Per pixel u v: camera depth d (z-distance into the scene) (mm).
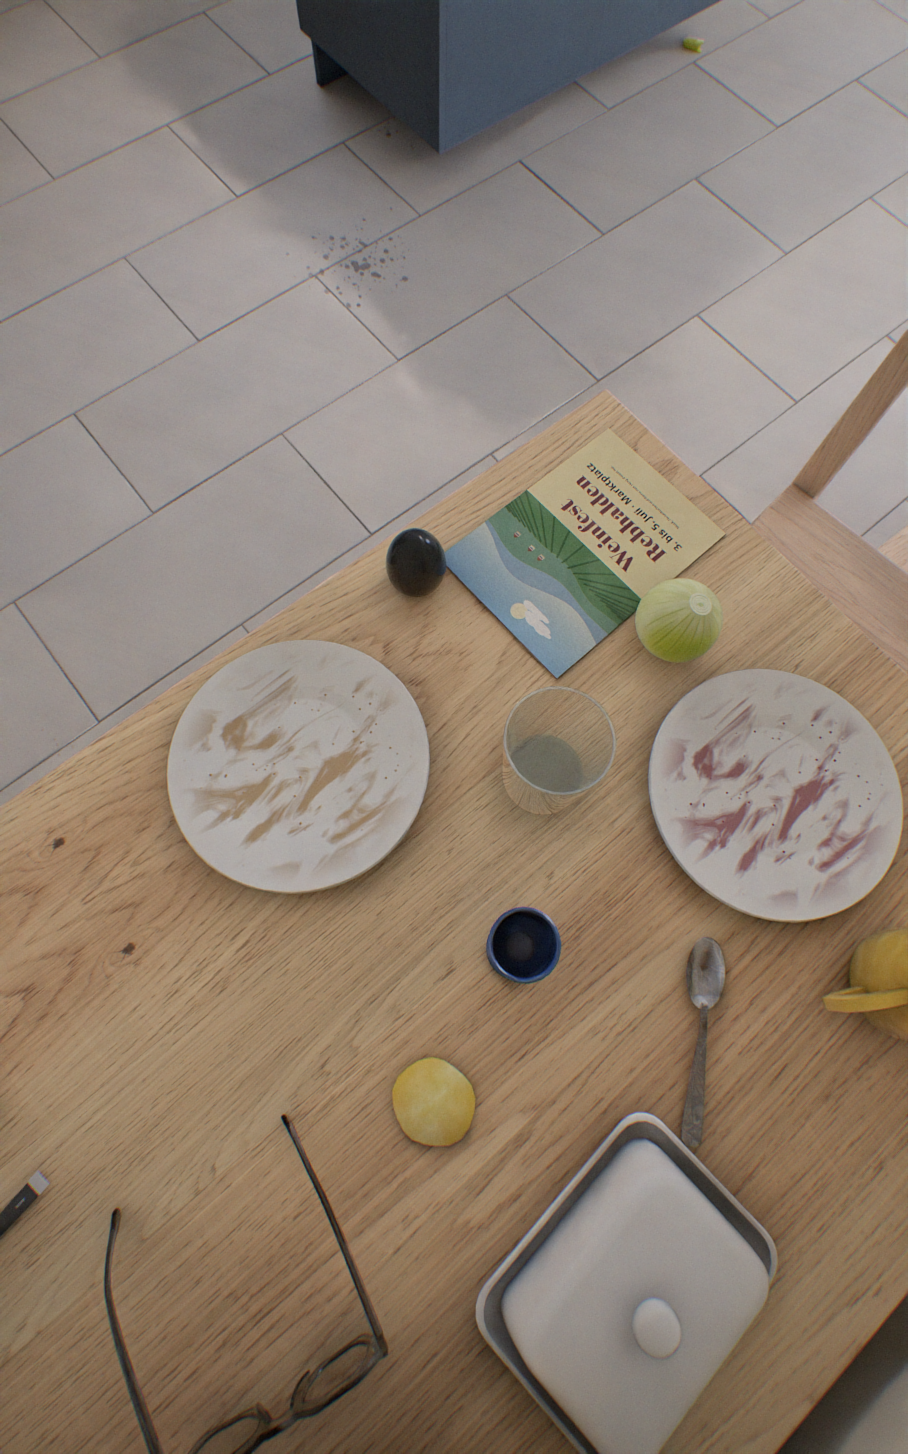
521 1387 492
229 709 620
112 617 1457
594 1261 459
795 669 664
